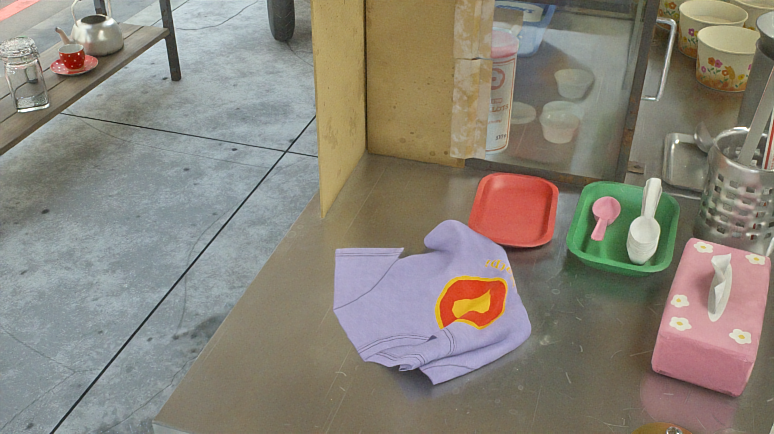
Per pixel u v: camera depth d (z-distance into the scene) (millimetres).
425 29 1117
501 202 1142
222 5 3928
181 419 825
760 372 881
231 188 2614
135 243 2374
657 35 1638
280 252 1051
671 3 1623
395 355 899
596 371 882
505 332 908
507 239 1049
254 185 2629
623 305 970
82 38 2857
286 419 826
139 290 2202
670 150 1260
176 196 2575
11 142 2416
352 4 1081
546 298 980
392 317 945
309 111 3044
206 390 857
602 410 837
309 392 856
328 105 1054
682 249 1060
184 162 2743
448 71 1140
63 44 2994
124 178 2661
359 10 1115
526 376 875
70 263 2296
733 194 988
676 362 855
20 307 2144
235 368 883
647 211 1050
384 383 867
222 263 2299
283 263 1033
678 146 1275
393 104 1196
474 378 873
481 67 1130
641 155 1254
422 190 1172
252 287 994
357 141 1209
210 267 2284
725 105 1391
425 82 1161
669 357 857
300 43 3559
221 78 3271
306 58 3431
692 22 1512
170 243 2374
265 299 976
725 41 1486
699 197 1159
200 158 2765
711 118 1352
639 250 1004
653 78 1476
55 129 2926
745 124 1300
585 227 1089
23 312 2128
